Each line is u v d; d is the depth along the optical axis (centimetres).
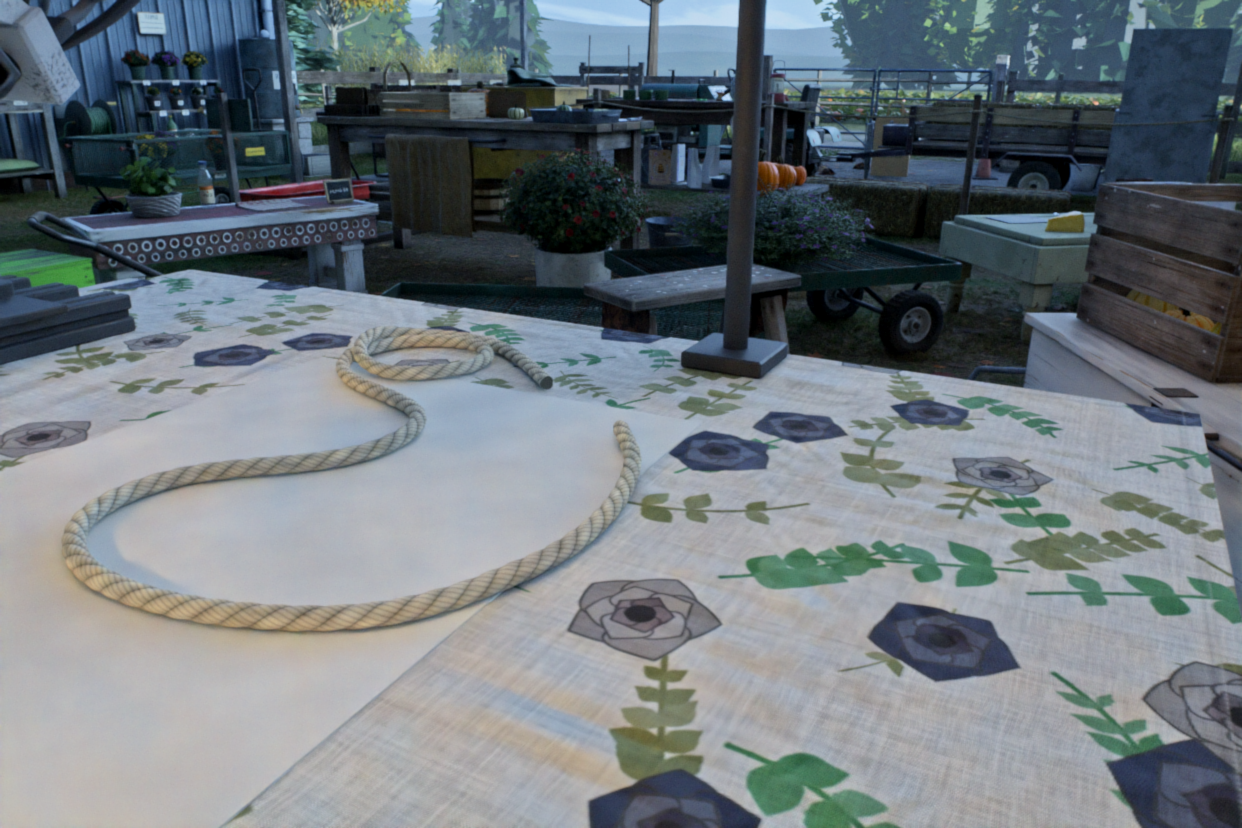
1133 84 527.6
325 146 1139.3
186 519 42.0
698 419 55.3
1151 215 159.1
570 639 33.5
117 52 886.4
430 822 25.1
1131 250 165.1
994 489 46.1
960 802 26.0
